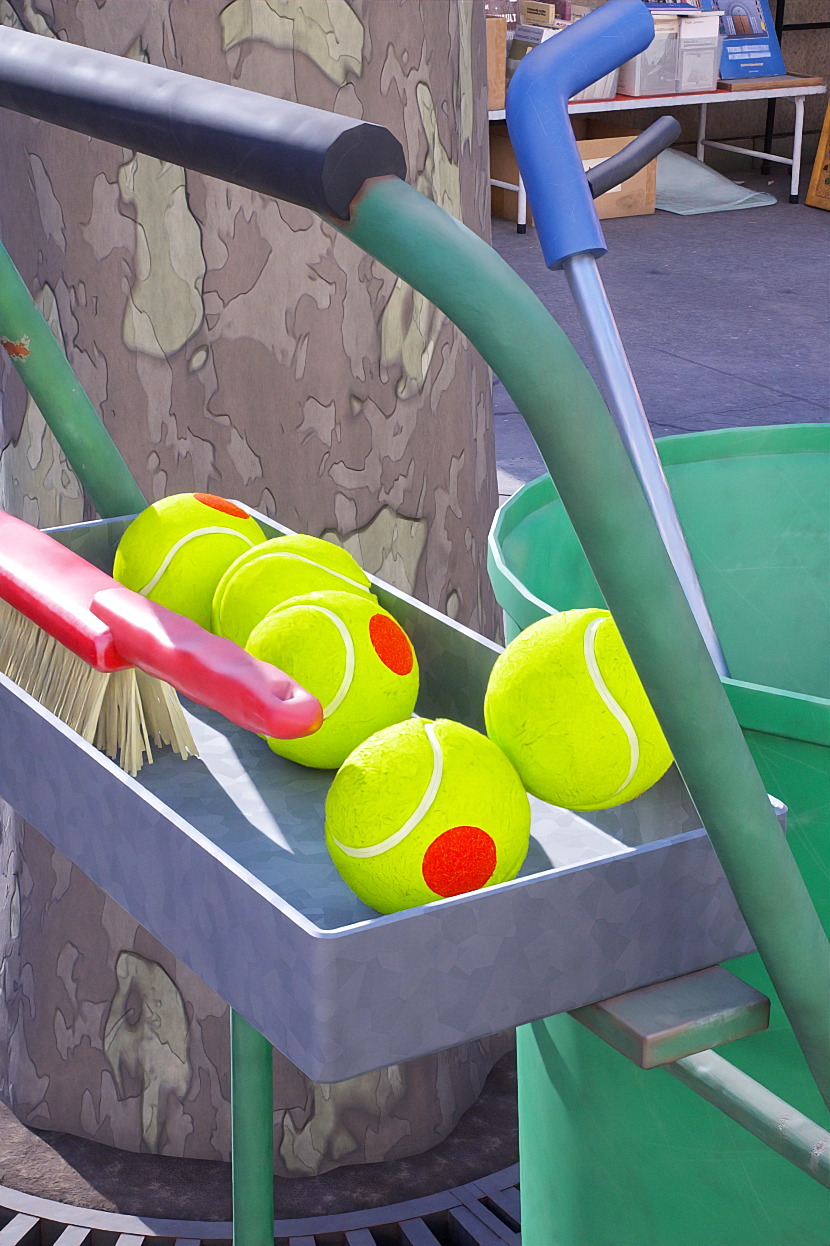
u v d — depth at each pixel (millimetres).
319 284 1724
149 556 971
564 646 769
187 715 943
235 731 929
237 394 1735
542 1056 1064
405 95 1728
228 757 905
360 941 681
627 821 836
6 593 921
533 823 855
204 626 977
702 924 754
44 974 1937
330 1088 1898
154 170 1696
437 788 748
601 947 733
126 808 775
